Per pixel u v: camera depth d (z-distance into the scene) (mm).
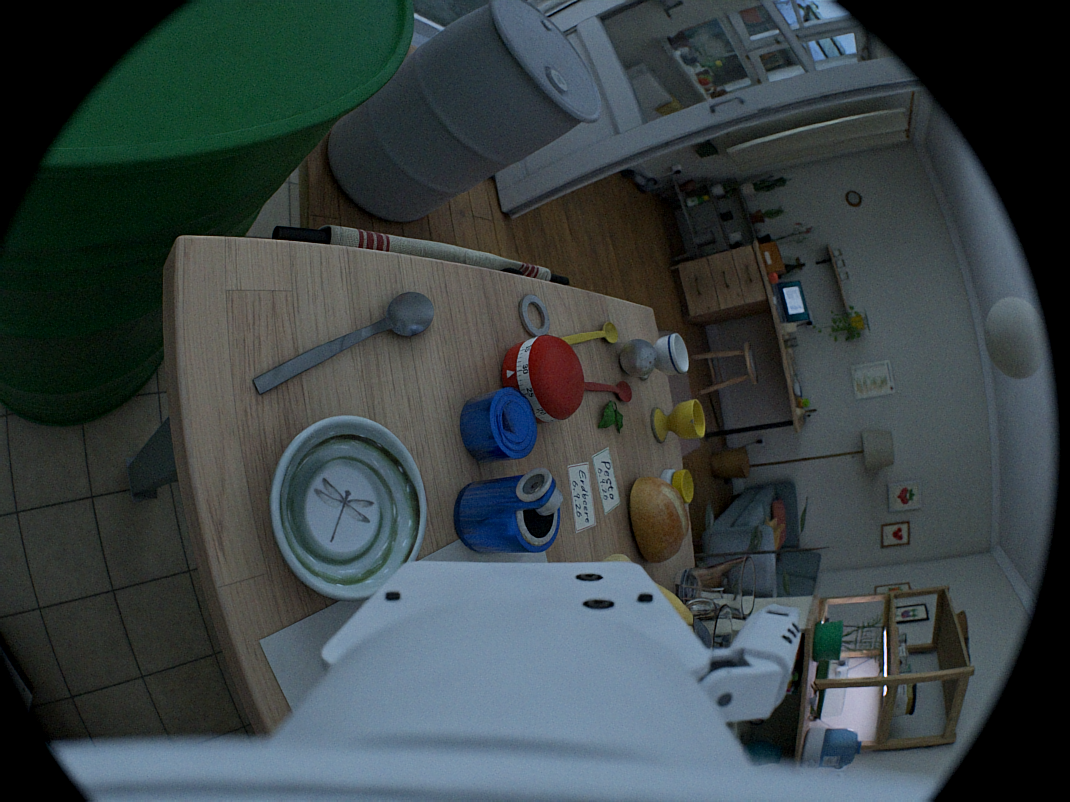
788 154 2655
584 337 471
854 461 3313
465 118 1009
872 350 3088
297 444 223
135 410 836
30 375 410
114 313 373
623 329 565
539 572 151
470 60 886
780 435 3723
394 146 1122
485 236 1830
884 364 3025
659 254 3385
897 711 1376
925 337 2749
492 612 62
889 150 2546
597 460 477
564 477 431
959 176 1827
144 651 766
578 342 465
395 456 274
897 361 2954
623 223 2945
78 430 721
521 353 367
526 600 125
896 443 3047
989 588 2027
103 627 702
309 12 273
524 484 293
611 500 489
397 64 341
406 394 309
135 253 288
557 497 287
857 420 3259
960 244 2314
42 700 529
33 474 624
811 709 1476
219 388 214
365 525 264
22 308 258
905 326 2855
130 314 399
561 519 420
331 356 258
